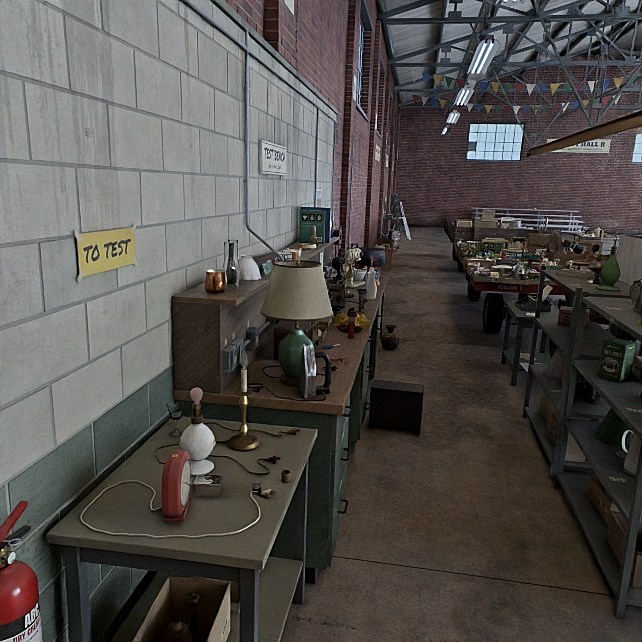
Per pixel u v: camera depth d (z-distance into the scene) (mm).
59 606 1814
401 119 26546
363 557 2894
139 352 2213
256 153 3592
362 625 2454
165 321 2432
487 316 7277
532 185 26298
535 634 2447
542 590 2712
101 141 1855
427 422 4576
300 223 4841
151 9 2131
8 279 1476
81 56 1722
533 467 3900
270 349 3220
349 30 7862
